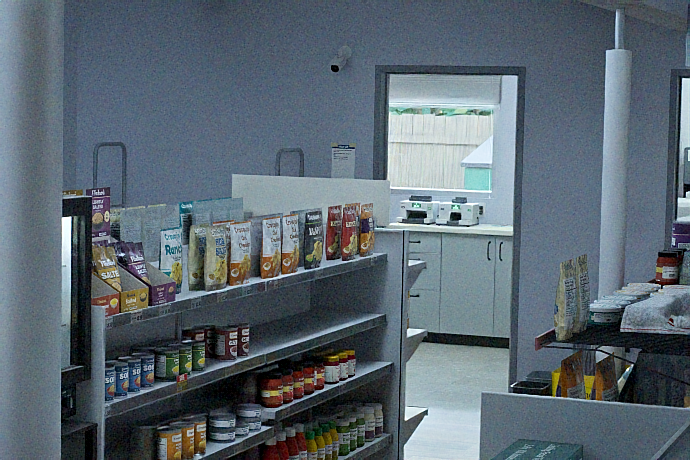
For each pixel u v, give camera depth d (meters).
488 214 12.653
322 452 6.023
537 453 2.721
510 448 2.756
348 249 6.297
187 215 6.417
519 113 9.271
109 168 10.267
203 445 5.068
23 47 2.120
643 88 9.005
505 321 12.109
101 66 10.242
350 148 9.662
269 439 5.625
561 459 2.677
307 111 9.749
